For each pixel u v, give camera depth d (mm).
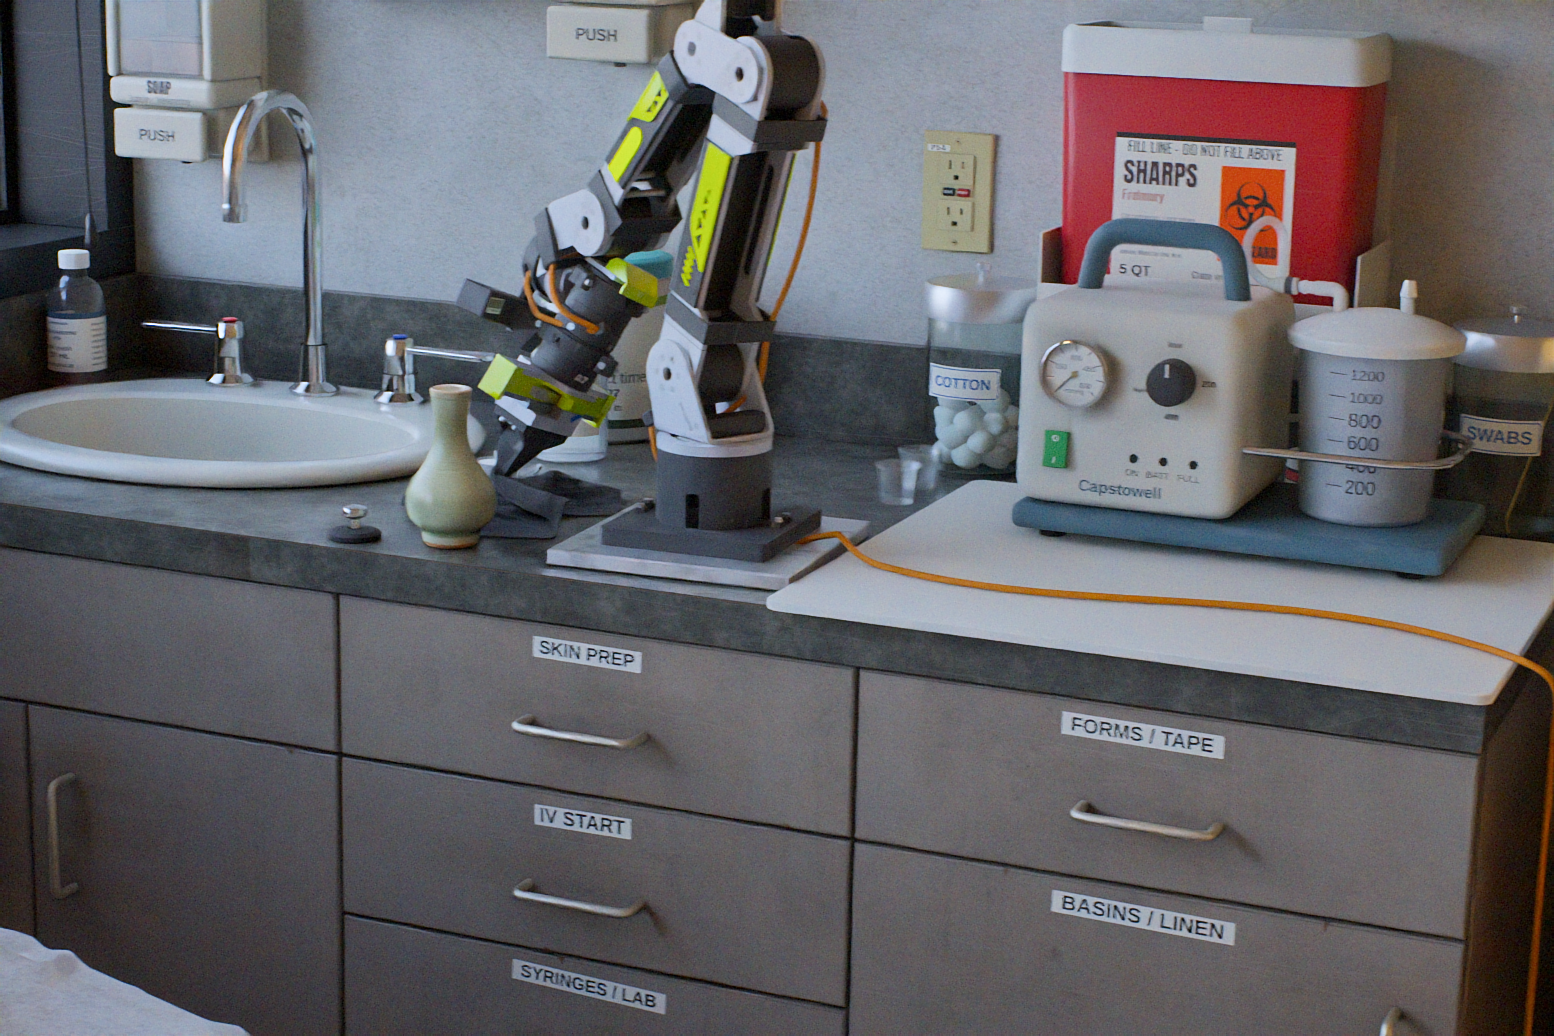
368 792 2341
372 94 2918
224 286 3014
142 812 2440
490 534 2348
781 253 2769
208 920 2435
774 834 2195
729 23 2218
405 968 2361
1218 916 2061
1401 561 2223
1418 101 2495
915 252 2713
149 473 2499
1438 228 2510
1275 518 2309
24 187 3056
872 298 2740
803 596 2149
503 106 2860
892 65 2684
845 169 2725
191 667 2388
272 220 2997
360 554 2292
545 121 2844
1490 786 2010
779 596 2148
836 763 2161
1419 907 1999
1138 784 2065
